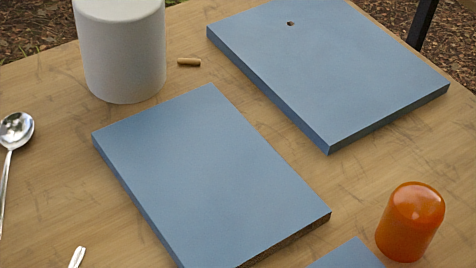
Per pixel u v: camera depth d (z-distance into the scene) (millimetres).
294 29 809
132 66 681
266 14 829
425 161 684
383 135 708
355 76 750
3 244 586
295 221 599
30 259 576
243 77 766
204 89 722
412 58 779
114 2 650
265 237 584
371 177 664
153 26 660
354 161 679
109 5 647
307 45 787
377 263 570
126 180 624
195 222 592
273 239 583
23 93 728
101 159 664
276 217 601
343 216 627
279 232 589
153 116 687
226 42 784
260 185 627
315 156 681
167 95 737
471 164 684
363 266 568
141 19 640
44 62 768
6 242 588
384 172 670
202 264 561
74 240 593
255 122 713
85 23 646
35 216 610
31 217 609
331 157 681
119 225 607
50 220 607
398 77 753
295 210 608
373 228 619
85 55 691
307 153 684
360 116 703
